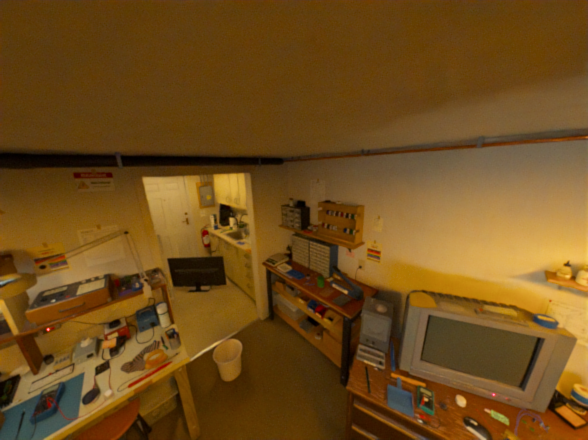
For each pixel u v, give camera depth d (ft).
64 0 0.537
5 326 3.459
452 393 3.440
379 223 5.682
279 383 6.134
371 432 3.659
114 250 4.891
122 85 1.060
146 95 1.205
